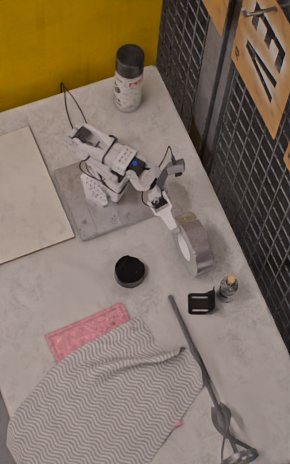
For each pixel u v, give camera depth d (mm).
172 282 2208
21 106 2376
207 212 2279
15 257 2209
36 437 2057
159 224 2263
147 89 2405
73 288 2194
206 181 2311
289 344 2933
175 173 2098
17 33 2193
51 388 2100
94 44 2352
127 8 2269
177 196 2293
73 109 2375
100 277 2207
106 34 2333
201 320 2175
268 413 2096
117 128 2359
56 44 2291
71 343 2139
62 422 2072
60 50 2320
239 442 2053
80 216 2247
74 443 2055
